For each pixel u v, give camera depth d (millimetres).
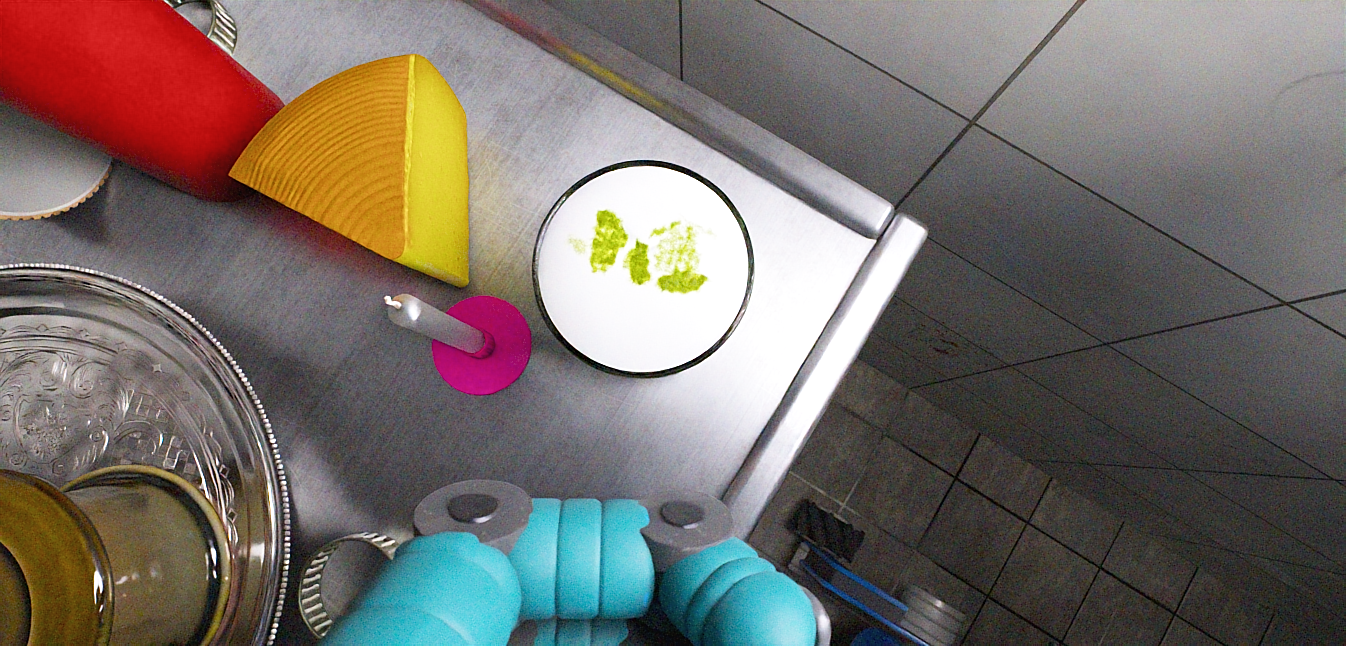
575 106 388
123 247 378
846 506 1212
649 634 94
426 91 325
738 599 80
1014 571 1191
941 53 426
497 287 373
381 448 360
